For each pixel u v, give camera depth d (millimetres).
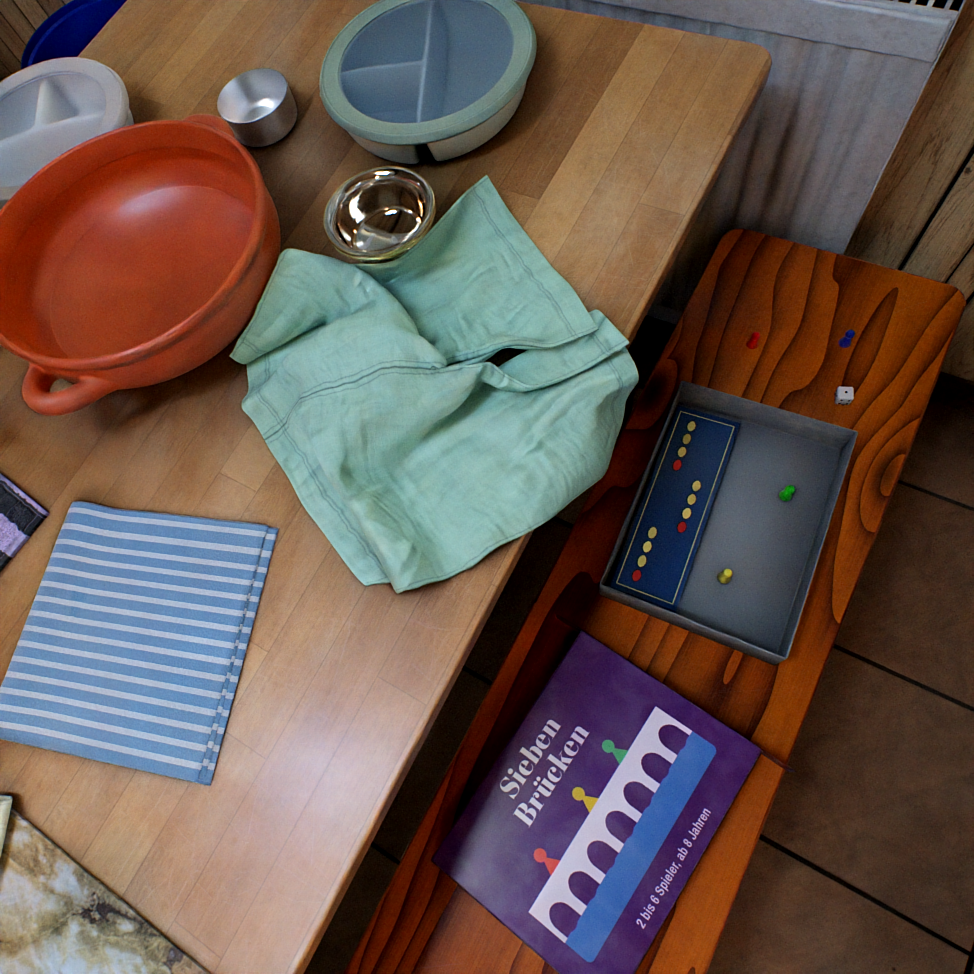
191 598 562
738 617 744
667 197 627
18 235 656
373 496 538
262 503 588
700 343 874
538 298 604
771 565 758
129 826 508
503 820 681
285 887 474
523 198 657
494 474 552
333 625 536
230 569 564
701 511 786
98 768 529
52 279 683
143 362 569
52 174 663
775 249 904
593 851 657
